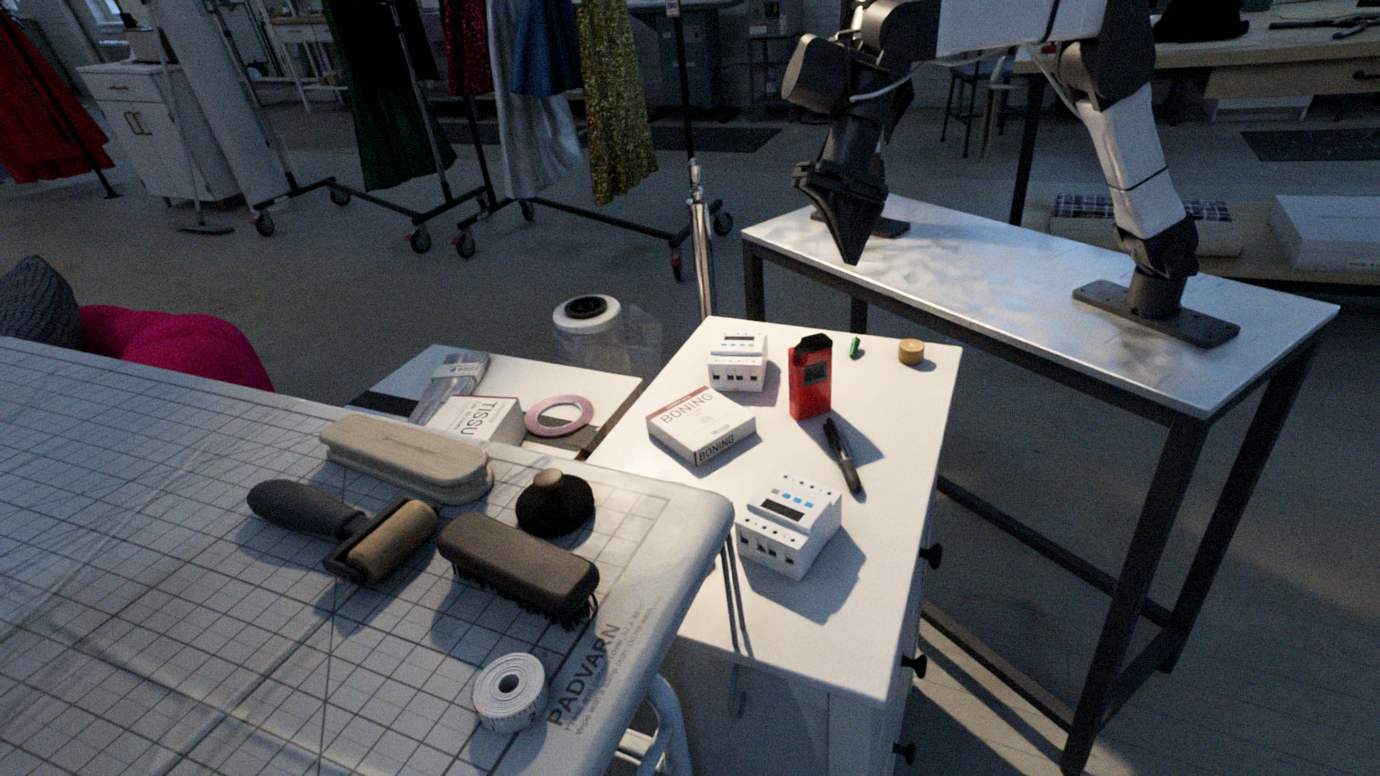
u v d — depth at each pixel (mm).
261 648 470
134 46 4341
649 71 6303
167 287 3593
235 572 532
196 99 4387
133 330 1654
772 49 5786
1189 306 1003
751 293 1466
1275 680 1372
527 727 405
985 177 4003
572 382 1289
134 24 4837
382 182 3600
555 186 4579
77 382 809
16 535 592
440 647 457
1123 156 841
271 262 3792
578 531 537
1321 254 2204
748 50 5345
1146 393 854
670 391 963
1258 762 1252
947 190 3875
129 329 1654
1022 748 1292
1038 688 1240
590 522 544
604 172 3070
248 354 1647
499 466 613
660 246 3536
